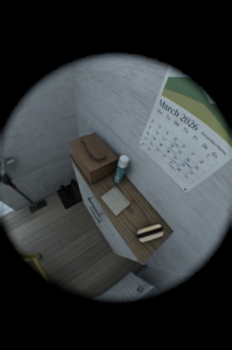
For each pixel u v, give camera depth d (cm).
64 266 117.2
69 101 88.9
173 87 28.7
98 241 139.6
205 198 36.0
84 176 69.5
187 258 57.1
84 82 65.4
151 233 52.4
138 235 50.1
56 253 123.5
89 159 59.9
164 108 34.4
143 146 50.3
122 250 74.3
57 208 154.8
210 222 37.3
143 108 41.2
